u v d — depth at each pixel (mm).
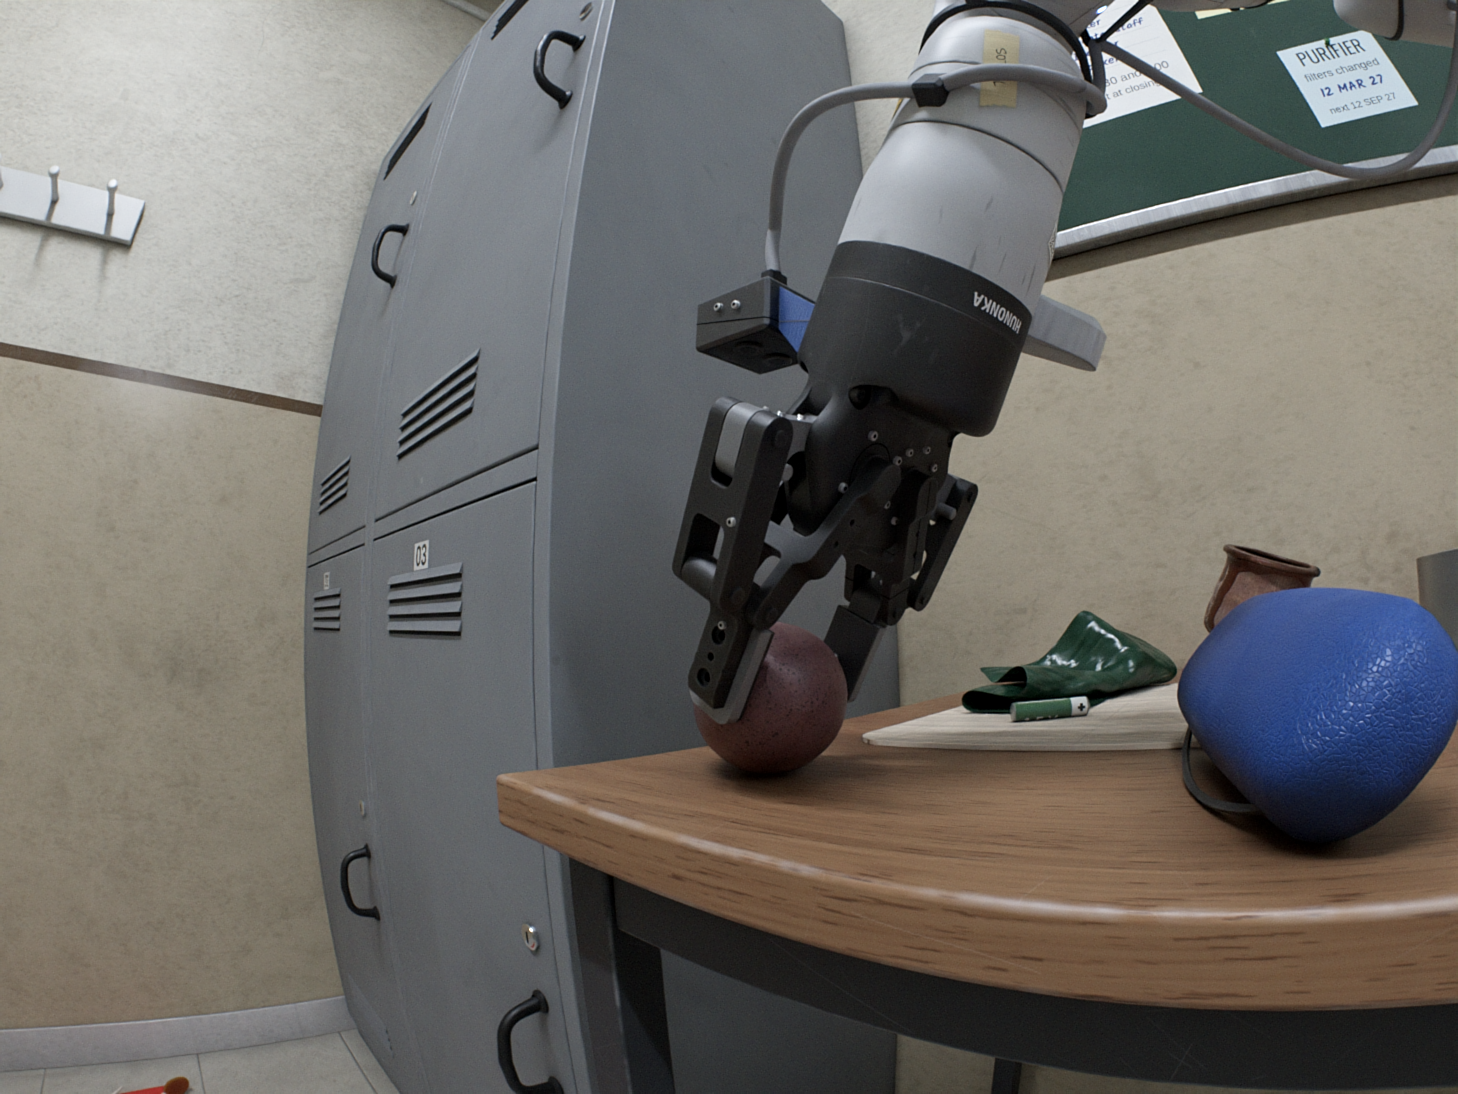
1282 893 84
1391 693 85
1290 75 475
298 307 1019
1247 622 174
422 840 549
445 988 519
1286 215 505
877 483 214
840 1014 156
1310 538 485
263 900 808
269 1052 687
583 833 196
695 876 163
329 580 847
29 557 584
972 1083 597
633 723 459
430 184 788
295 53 957
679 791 224
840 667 249
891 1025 146
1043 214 196
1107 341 636
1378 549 439
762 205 664
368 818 674
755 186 659
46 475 617
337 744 779
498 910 443
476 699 478
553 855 395
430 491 581
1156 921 93
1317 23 442
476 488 510
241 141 890
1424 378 412
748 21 699
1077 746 252
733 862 156
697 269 572
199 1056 592
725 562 192
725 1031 468
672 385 533
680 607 511
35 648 575
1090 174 639
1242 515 532
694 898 163
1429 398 408
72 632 635
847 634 277
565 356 453
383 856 637
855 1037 606
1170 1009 104
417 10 1197
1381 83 402
